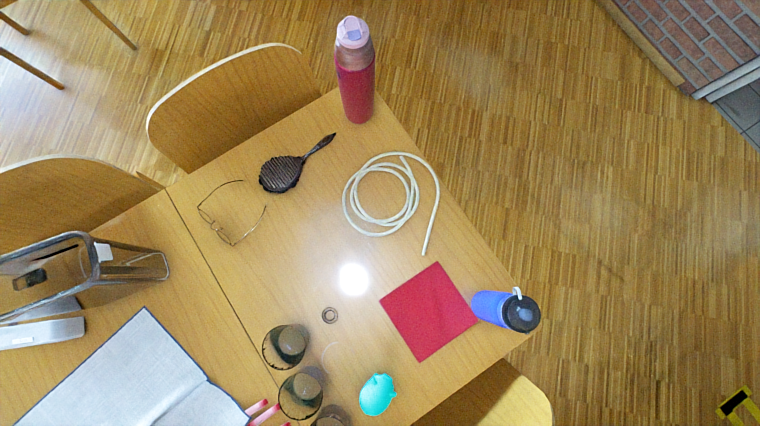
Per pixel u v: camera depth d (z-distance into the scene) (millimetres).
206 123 843
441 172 1625
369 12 1786
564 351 1478
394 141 866
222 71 757
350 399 752
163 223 822
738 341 1494
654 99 1707
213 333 776
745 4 1361
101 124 1654
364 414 747
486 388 841
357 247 815
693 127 1680
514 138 1661
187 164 885
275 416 745
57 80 1695
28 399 748
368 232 814
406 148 863
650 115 1691
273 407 737
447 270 807
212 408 742
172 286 794
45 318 779
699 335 1497
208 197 835
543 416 653
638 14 1688
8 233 812
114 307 784
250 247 813
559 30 1776
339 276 802
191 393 739
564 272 1542
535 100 1700
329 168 851
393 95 1697
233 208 830
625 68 1738
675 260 1557
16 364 761
